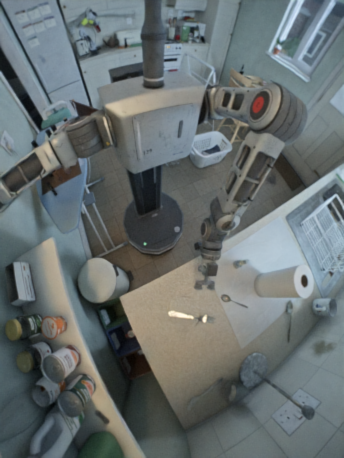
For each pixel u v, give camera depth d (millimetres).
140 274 1467
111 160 1865
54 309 427
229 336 509
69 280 882
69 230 658
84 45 1287
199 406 426
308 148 1558
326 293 540
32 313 417
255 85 1444
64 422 249
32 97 1212
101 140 403
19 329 303
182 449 324
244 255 600
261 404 351
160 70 292
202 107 423
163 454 325
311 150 1521
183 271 581
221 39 1577
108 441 277
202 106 421
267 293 480
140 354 1245
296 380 347
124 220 1344
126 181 1764
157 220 1347
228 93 310
